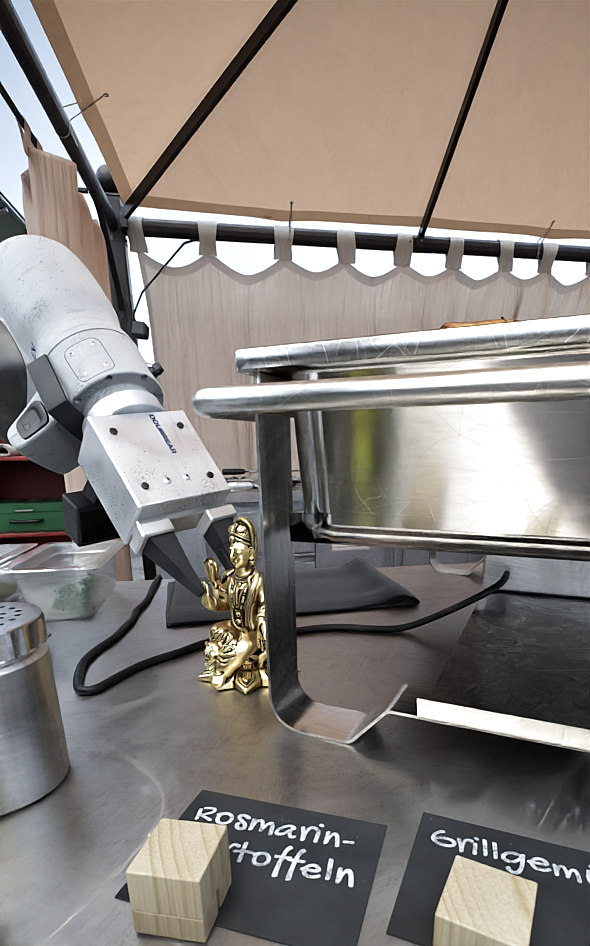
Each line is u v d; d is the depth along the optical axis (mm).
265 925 204
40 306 419
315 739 336
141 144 1973
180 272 2488
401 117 2084
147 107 1789
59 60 1440
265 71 1895
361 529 295
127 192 2236
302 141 2122
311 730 342
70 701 390
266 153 2154
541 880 224
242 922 205
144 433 419
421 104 2050
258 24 1770
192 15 1543
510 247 2706
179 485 414
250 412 230
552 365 178
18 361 442
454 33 1848
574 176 2381
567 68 1976
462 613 585
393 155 2221
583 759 311
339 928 202
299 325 2688
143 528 393
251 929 202
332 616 579
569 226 2640
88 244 1823
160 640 512
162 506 401
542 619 464
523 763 308
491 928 168
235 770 304
